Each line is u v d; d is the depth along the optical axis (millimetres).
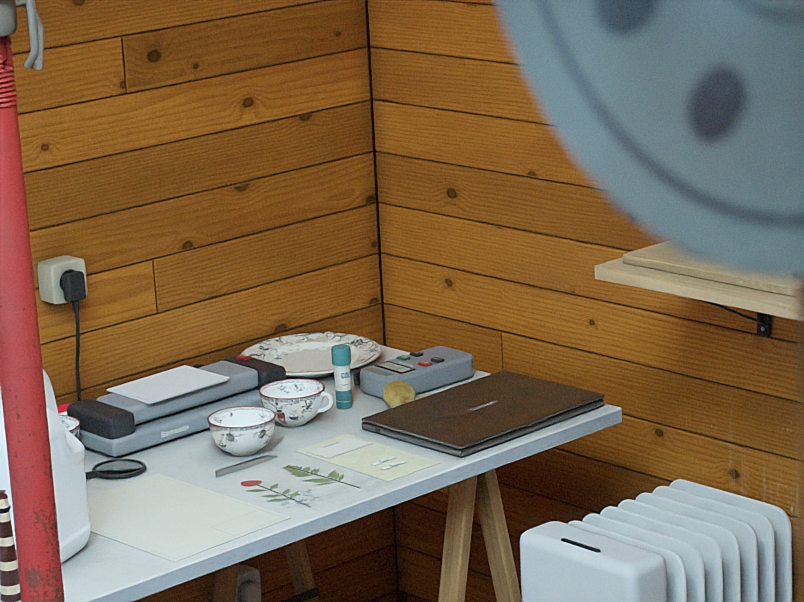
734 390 3627
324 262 4112
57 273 3684
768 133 625
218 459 3475
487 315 4017
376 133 4131
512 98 3852
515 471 4053
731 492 3680
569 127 674
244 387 3659
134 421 3508
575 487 3947
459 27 3910
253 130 3952
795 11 613
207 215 3918
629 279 3369
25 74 3629
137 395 3563
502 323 3993
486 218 3965
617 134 663
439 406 3597
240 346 4016
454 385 3766
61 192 3712
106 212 3778
